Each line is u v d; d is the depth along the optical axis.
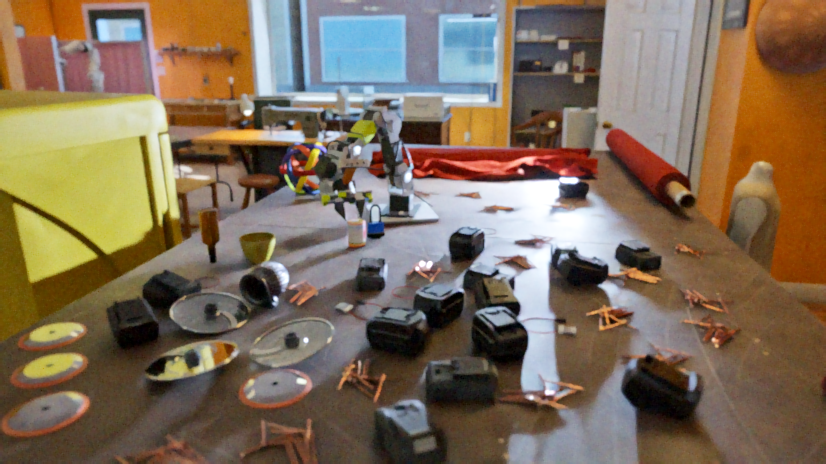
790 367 1.082
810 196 3.322
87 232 1.838
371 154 3.436
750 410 0.952
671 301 1.375
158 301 1.336
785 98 3.205
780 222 3.392
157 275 1.369
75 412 0.944
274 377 1.036
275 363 1.084
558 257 1.594
